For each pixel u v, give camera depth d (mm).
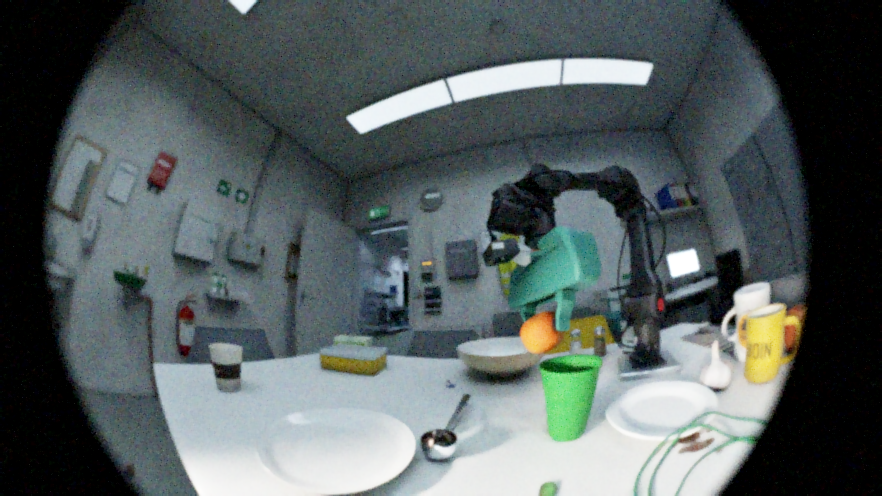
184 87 871
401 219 2895
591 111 1921
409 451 176
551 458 140
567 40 1169
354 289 2999
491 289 2261
